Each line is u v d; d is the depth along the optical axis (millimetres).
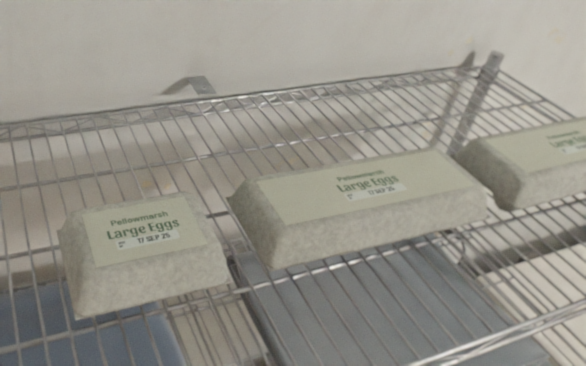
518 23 1081
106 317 813
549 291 1314
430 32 1009
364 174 634
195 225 543
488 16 1040
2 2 709
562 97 1274
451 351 523
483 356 875
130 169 711
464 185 632
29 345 498
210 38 849
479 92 1076
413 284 993
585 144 726
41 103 806
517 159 684
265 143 1012
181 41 833
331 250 569
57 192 903
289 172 626
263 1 847
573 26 1148
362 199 596
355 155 1120
